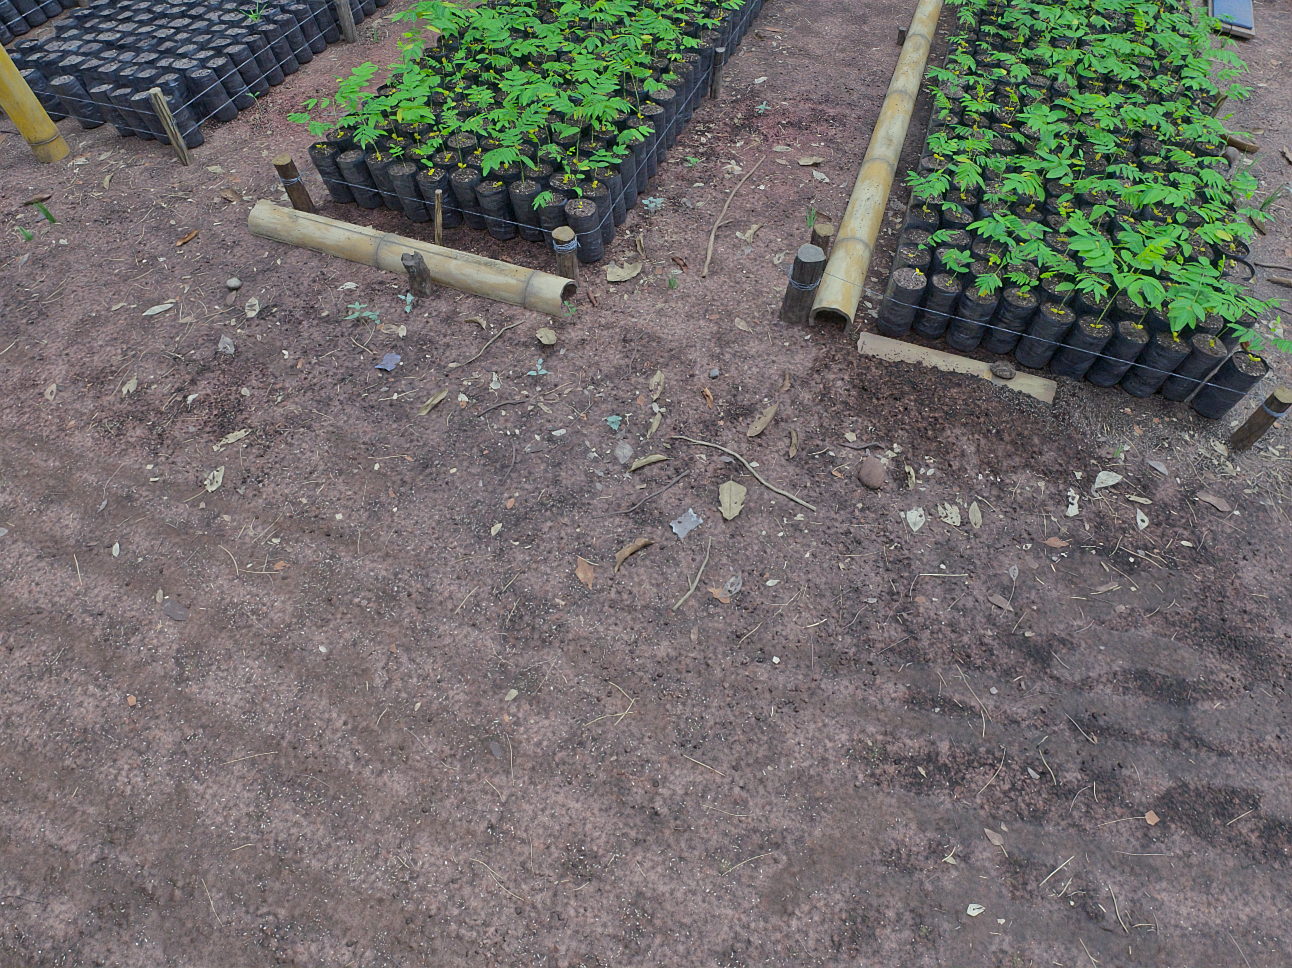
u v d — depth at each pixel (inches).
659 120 93.80
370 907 48.65
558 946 47.60
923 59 113.62
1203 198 85.68
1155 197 74.20
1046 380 75.51
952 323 78.21
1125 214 83.90
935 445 72.04
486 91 85.54
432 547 64.79
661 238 89.91
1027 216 82.90
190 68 99.28
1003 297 74.51
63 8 127.53
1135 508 68.47
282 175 86.76
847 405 74.87
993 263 77.71
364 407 73.79
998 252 74.84
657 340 79.72
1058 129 84.50
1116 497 69.12
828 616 61.73
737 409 74.42
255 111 106.10
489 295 83.00
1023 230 73.94
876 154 96.17
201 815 51.62
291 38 110.63
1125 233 74.48
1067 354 74.84
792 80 113.21
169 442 70.87
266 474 68.91
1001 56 96.88
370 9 123.92
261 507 66.81
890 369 76.60
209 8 110.54
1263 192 99.53
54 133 97.41
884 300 78.28
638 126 91.51
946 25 126.36
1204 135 85.66
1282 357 80.53
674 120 98.56
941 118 94.48
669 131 99.04
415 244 84.52
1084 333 71.75
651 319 81.67
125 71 100.31
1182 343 71.71
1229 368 70.20
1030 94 99.05
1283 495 69.59
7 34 119.41
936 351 77.53
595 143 89.91
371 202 91.61
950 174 89.35
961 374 75.34
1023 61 104.66
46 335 79.13
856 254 83.94
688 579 63.29
